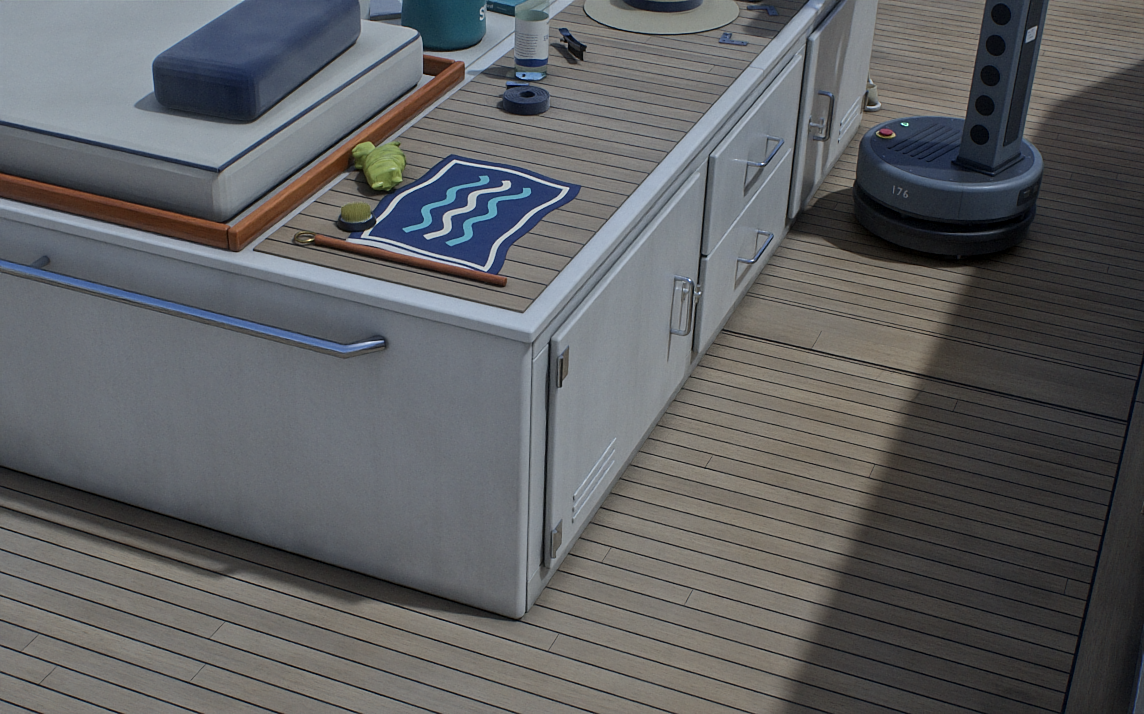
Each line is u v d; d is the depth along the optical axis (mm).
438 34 3426
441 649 2740
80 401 2966
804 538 3028
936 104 4854
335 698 2633
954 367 3564
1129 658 2766
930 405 3432
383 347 2609
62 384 2963
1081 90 4982
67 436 3026
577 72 3372
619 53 3472
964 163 3943
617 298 2827
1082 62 5187
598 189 2895
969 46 5284
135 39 3131
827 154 4246
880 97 4889
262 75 2783
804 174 4036
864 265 3964
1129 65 5176
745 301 3791
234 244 2657
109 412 2949
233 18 2957
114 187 2768
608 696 2654
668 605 2854
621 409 3009
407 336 2592
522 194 2867
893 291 3855
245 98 2769
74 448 3034
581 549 2982
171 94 2809
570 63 3414
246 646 2733
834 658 2748
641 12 3639
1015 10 3705
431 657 2722
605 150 3040
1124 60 5213
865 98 4551
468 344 2552
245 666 2691
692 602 2862
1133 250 4072
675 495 3133
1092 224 4191
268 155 2791
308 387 2729
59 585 2855
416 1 3404
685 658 2737
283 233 2717
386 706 2620
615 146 3057
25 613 2789
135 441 2960
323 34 2975
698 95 3283
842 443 3301
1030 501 3148
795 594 2889
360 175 2918
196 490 2959
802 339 3649
